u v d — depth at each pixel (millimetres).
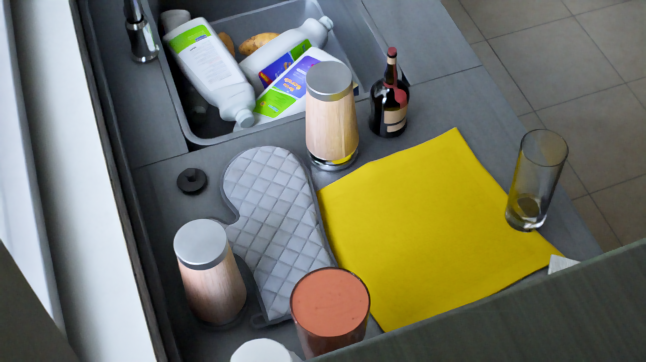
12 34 1216
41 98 1162
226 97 1477
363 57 1600
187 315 1177
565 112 2537
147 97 1424
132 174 1328
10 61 1133
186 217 1275
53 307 910
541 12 2801
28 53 1218
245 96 1477
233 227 1227
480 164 1304
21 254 944
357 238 1237
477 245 1220
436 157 1318
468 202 1265
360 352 223
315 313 976
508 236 1227
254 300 1186
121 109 1411
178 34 1559
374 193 1281
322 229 1227
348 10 1599
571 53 2683
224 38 1701
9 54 1142
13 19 1266
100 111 1255
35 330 372
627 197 2343
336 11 1692
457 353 221
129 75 1457
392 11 1521
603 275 233
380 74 1522
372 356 222
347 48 1698
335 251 1224
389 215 1258
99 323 950
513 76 2632
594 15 2785
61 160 1094
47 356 379
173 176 1322
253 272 1188
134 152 1355
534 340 222
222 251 1038
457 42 1468
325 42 1706
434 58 1447
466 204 1263
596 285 231
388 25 1500
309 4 1822
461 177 1292
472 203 1264
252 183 1270
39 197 1044
